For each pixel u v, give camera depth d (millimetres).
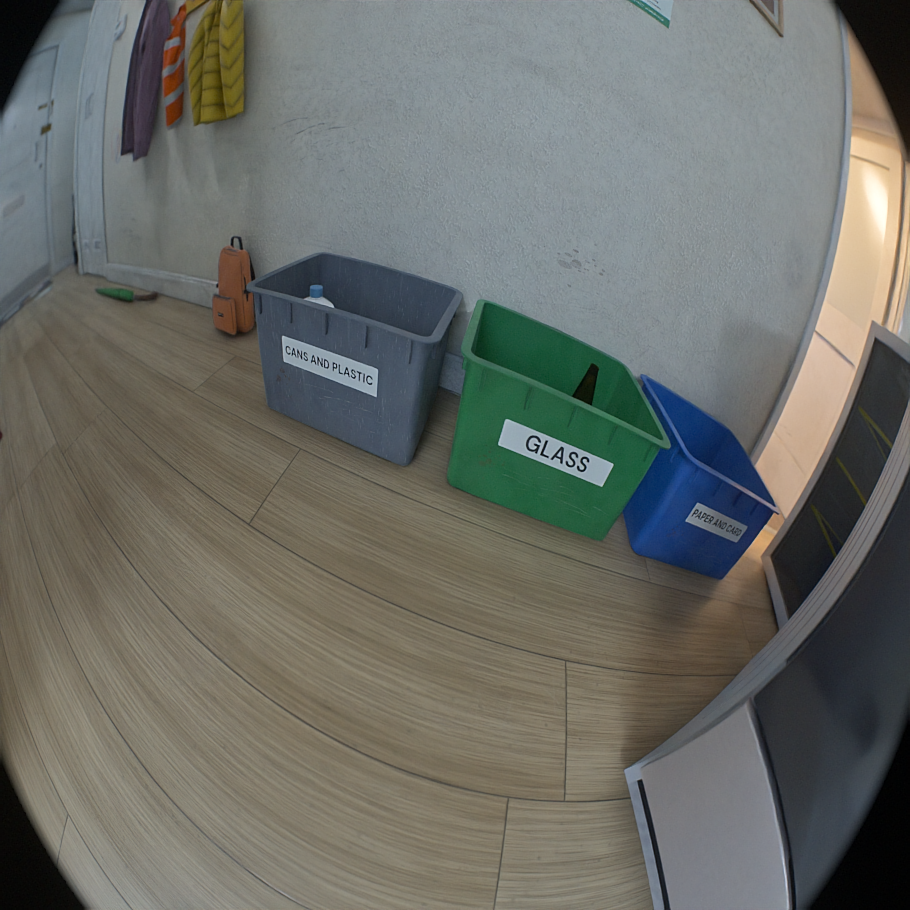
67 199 911
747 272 546
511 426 561
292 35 513
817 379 831
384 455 666
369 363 566
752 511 497
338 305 848
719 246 553
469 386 545
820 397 806
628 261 660
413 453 687
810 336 501
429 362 577
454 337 868
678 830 156
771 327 573
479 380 533
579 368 783
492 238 724
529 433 559
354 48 537
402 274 776
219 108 567
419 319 822
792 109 244
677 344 711
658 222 592
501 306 770
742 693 187
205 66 455
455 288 781
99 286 971
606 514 607
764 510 490
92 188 755
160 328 811
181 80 523
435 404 867
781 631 313
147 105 510
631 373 717
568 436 543
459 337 865
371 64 557
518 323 771
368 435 650
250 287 531
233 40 428
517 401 535
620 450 529
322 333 556
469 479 644
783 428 1107
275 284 621
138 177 738
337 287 824
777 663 148
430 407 809
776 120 301
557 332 757
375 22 497
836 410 677
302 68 567
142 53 354
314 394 632
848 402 361
